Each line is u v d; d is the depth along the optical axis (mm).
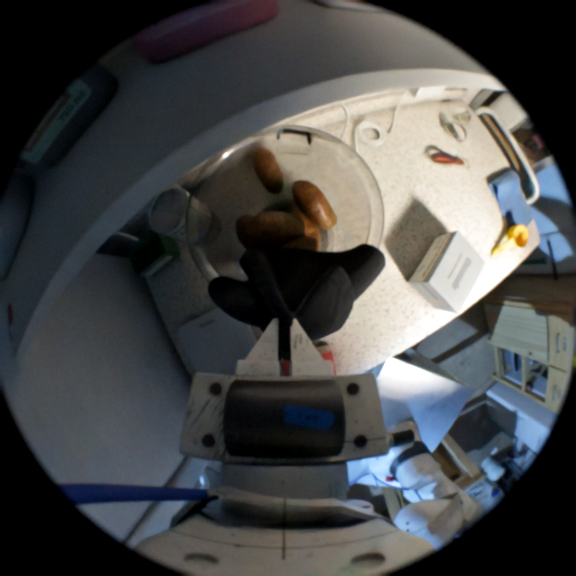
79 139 82
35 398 124
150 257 459
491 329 1079
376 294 416
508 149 373
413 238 403
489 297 1062
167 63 73
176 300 459
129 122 77
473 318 1193
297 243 320
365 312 420
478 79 58
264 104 71
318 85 68
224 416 75
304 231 349
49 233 86
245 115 73
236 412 76
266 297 168
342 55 64
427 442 506
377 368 546
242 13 51
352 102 351
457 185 382
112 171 78
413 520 183
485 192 371
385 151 398
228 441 71
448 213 390
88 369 239
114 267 397
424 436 507
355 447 77
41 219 88
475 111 382
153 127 75
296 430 72
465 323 1203
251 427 73
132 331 381
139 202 91
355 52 63
